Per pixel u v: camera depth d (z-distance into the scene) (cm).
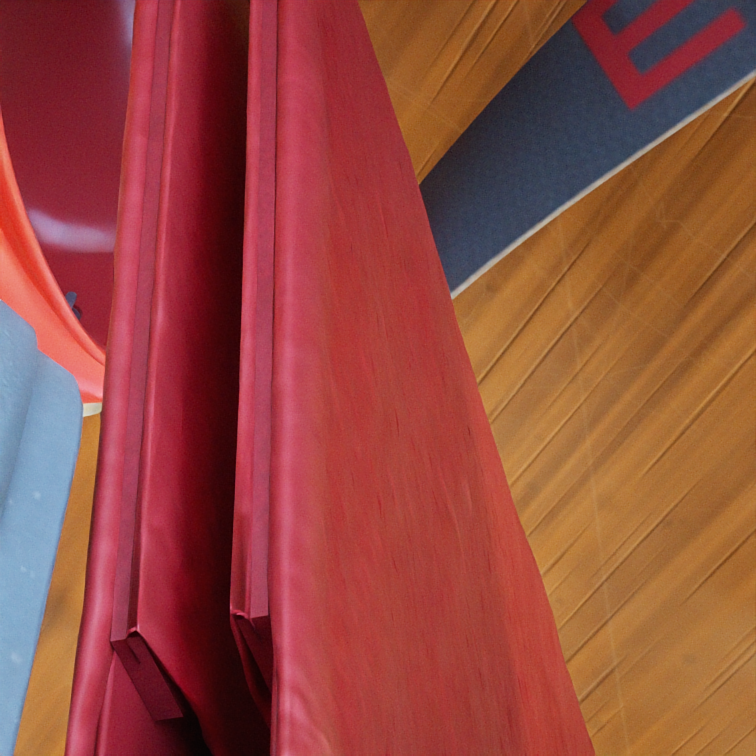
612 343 23.0
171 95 11.3
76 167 21.8
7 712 8.2
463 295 23.5
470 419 14.4
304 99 10.9
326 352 10.1
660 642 25.0
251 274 10.1
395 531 10.9
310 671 8.6
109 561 9.3
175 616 9.3
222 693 9.6
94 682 8.9
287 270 10.1
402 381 12.2
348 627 9.4
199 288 10.8
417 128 22.5
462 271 20.0
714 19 19.2
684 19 19.4
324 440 9.7
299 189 10.4
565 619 25.4
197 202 11.1
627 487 24.0
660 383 23.0
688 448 23.4
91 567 9.3
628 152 19.3
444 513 12.7
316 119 10.9
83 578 28.4
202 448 10.2
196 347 10.6
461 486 13.4
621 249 22.3
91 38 21.6
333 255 10.7
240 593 8.9
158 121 11.2
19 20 21.8
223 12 12.4
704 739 25.6
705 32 19.2
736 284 22.0
